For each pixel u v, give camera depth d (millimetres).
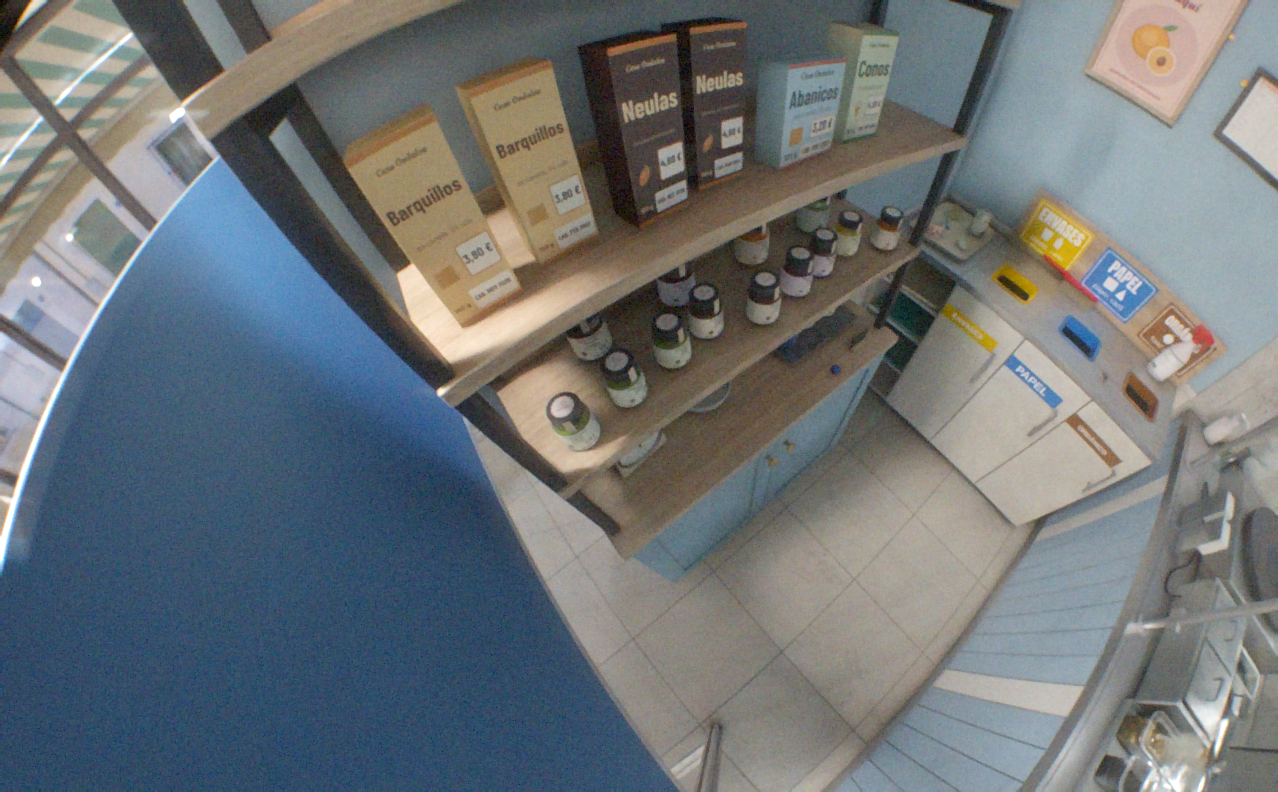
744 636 1533
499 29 272
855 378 1162
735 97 354
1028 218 1191
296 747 130
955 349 1393
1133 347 1106
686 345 627
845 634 1540
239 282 247
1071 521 1414
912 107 837
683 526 1047
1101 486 1150
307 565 228
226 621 129
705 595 1601
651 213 391
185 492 132
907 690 1437
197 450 152
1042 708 770
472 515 650
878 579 1641
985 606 1551
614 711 644
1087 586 998
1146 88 590
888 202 1155
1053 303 1164
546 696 479
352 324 530
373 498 381
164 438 123
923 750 1033
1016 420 1340
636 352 682
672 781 628
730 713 1400
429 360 278
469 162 372
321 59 88
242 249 260
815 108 414
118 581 65
